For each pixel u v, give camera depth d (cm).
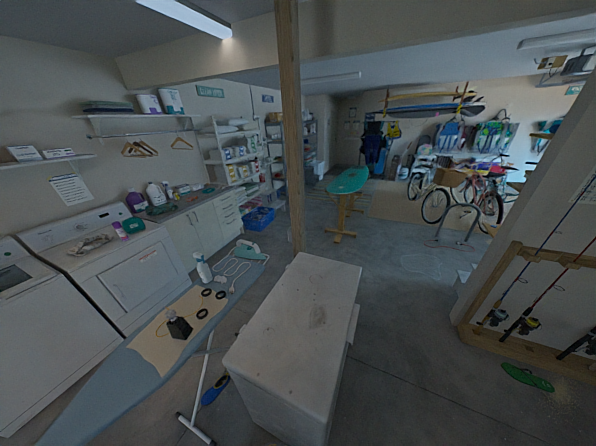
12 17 120.5
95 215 189.8
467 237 293.6
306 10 117.7
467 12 93.8
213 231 282.3
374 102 563.0
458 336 174.3
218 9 120.4
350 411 133.1
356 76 310.8
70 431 67.5
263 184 402.5
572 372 142.4
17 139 154.5
